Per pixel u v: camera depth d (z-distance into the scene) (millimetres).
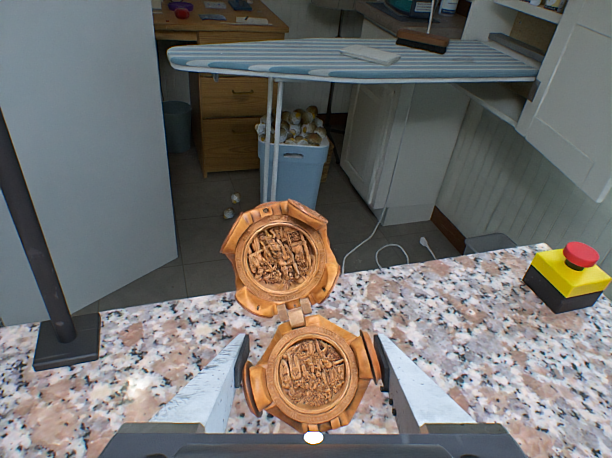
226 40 1895
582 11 1075
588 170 1050
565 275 567
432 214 2160
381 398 460
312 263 200
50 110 1149
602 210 1332
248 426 422
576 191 1408
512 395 478
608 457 433
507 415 459
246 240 194
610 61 997
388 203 2023
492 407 464
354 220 2119
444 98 1765
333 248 1934
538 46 1473
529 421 456
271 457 74
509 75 1258
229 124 2134
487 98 1504
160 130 1439
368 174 1972
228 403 165
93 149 1291
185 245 1852
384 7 1745
